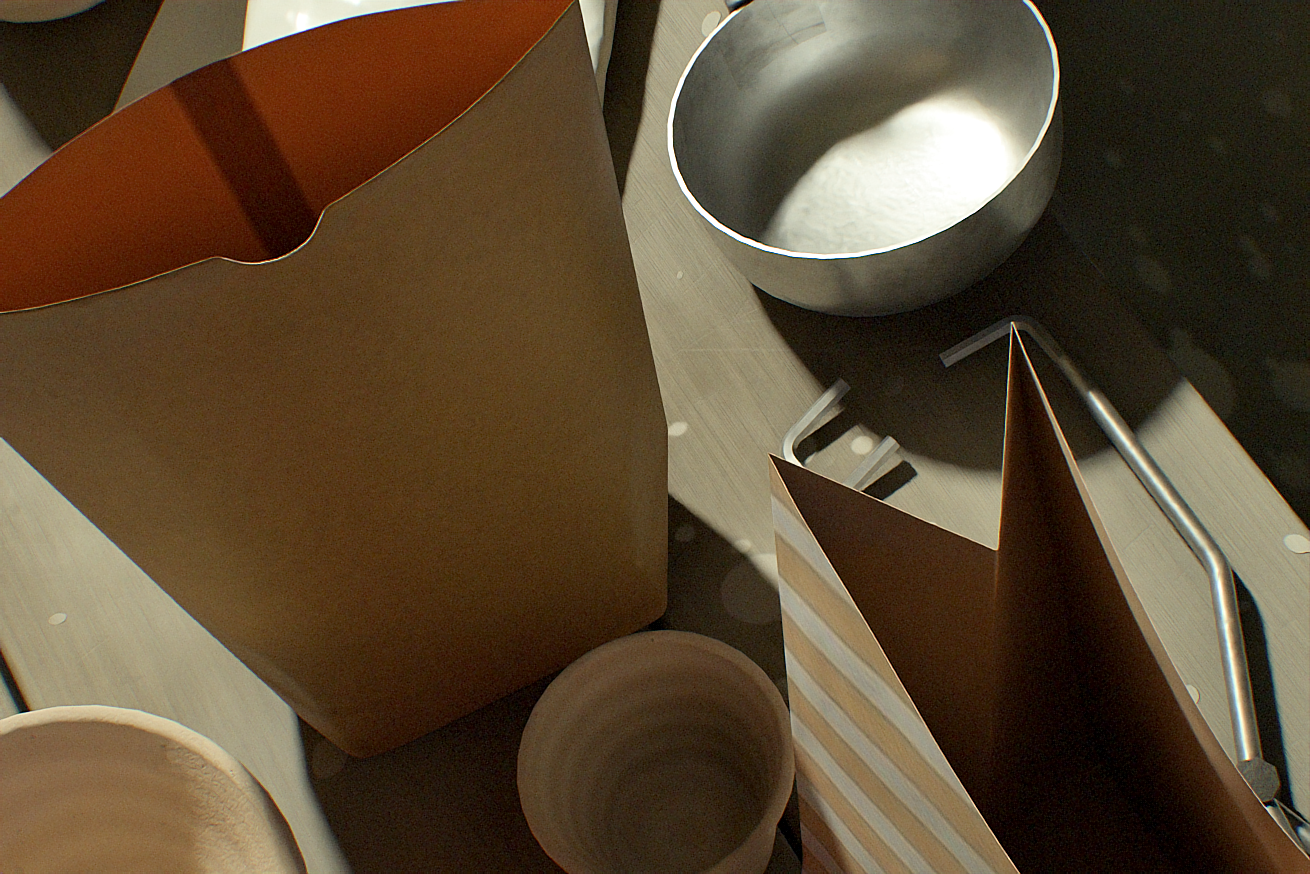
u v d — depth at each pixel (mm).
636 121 777
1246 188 1656
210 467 576
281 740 706
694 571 708
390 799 693
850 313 709
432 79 575
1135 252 1648
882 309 705
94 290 589
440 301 562
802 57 761
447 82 576
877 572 470
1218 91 1691
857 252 738
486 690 691
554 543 649
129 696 719
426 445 596
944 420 717
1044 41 712
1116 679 544
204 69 547
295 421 571
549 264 580
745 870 632
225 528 596
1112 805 656
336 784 698
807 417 716
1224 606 667
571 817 639
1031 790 634
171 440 566
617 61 787
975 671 498
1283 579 681
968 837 430
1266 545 686
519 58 564
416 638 655
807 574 460
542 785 630
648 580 685
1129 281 1639
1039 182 698
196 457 572
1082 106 1702
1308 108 1674
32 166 805
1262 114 1678
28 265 563
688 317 744
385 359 567
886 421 719
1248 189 1655
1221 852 517
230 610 630
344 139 588
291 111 572
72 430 561
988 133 747
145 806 663
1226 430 703
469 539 630
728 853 664
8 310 568
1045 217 740
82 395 548
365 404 575
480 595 649
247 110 565
